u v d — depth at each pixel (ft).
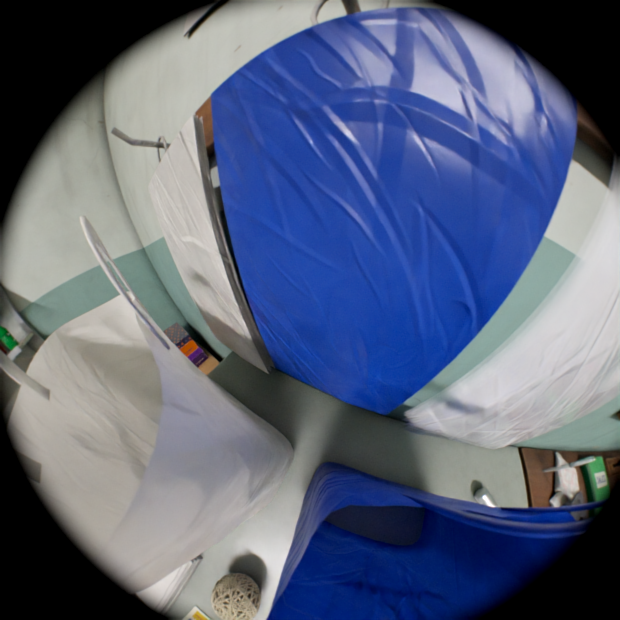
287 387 1.050
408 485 0.504
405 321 0.230
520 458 0.397
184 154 0.169
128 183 0.569
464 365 0.381
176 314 2.353
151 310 1.839
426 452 0.637
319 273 0.249
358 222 0.171
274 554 0.242
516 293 0.197
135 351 0.467
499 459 0.451
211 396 0.319
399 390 0.354
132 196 0.677
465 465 0.508
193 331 2.831
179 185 0.235
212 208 0.265
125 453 0.181
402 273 0.187
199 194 0.234
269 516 0.393
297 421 0.846
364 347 0.311
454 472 0.497
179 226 0.348
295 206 0.190
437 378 0.474
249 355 0.735
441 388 0.496
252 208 0.216
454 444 0.634
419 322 0.218
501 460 0.440
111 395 0.300
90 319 0.248
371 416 0.875
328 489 0.227
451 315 0.184
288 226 0.216
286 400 0.964
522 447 0.433
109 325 0.333
